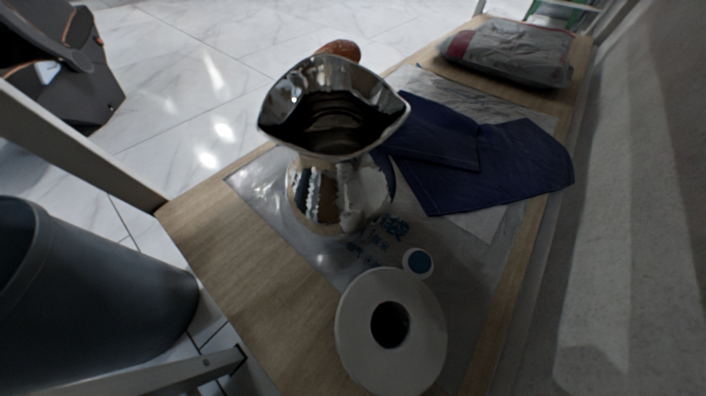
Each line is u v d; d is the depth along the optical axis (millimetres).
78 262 230
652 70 478
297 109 204
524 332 258
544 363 274
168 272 372
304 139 253
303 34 1355
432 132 448
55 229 224
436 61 688
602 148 472
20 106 184
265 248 299
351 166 178
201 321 407
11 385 191
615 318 231
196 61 1091
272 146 426
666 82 405
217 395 344
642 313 210
